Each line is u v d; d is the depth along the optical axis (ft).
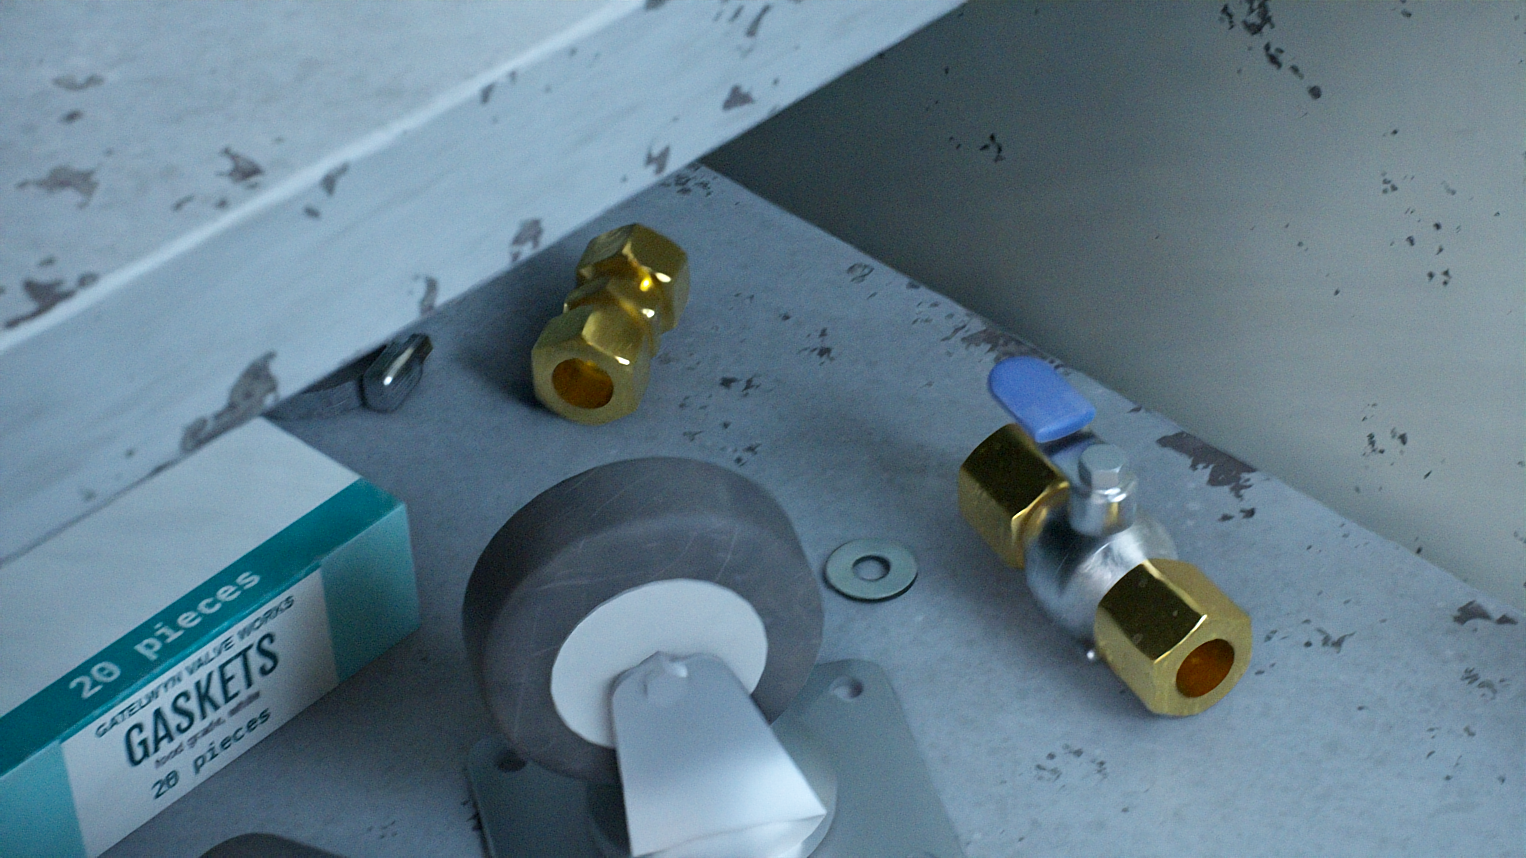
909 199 3.411
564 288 3.183
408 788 2.686
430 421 3.036
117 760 2.608
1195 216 3.128
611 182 1.391
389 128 1.291
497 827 2.638
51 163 1.275
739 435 3.012
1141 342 3.263
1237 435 3.228
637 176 1.401
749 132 3.547
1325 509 2.920
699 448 3.000
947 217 3.382
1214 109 3.045
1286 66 2.958
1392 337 3.021
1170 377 3.257
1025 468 2.812
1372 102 2.906
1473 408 2.991
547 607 2.422
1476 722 2.718
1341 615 2.817
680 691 2.465
